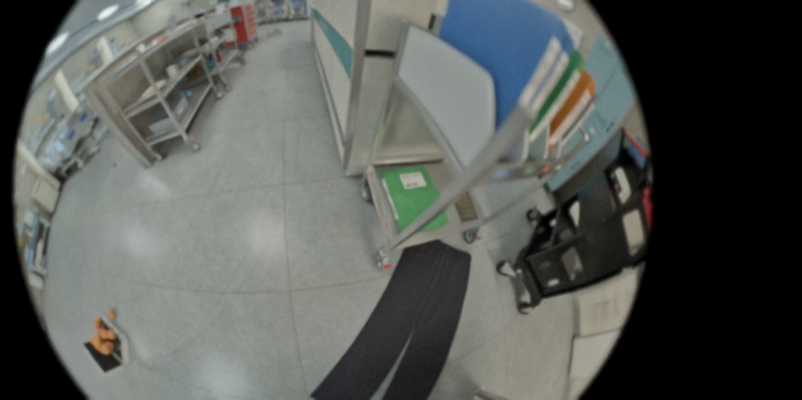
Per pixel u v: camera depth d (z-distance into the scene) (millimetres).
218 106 1523
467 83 228
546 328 504
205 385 462
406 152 983
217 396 440
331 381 563
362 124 769
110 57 1597
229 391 475
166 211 953
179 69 1005
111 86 533
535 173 299
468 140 262
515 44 120
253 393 494
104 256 694
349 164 1011
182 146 1253
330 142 1259
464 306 729
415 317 718
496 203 1052
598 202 240
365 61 514
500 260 842
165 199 997
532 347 468
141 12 1782
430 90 334
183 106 1115
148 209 948
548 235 728
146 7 1756
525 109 130
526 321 595
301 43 2507
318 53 1485
